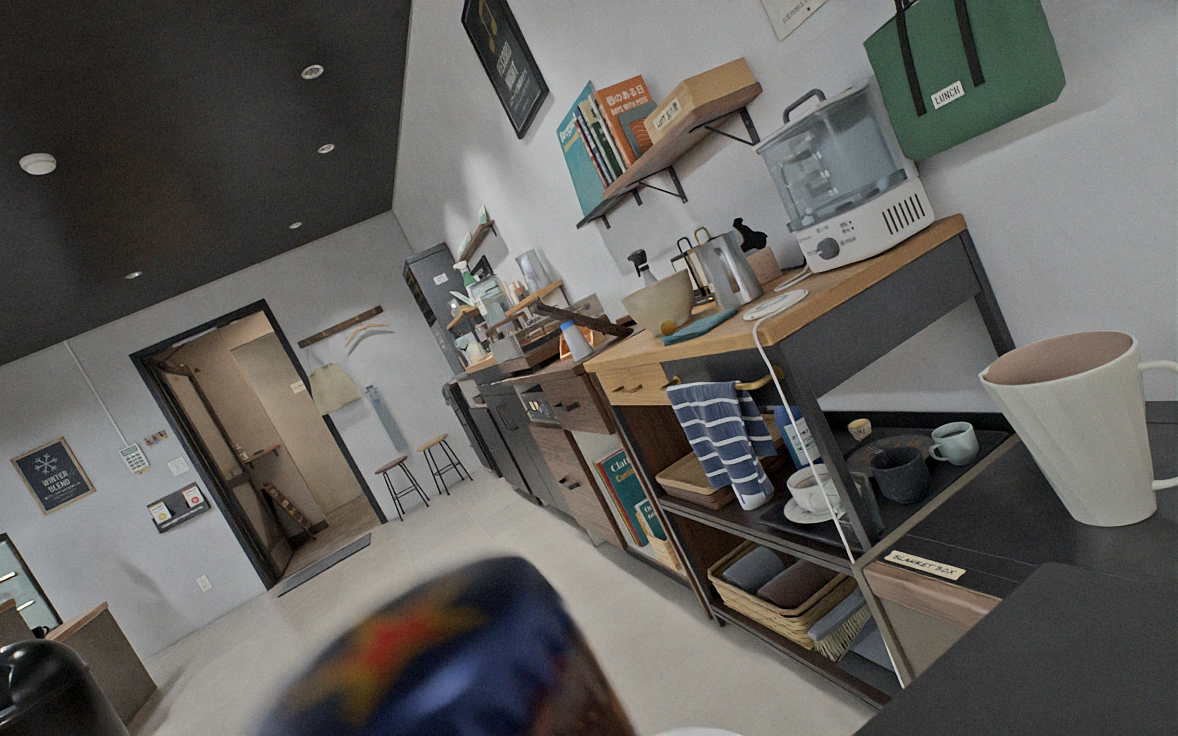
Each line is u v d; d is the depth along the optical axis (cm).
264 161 318.0
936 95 77.6
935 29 75.8
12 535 417.0
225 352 601.0
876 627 118.6
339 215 459.0
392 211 510.3
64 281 340.0
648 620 174.3
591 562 230.9
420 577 5.8
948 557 71.6
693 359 101.9
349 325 493.6
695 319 123.7
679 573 164.4
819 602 122.1
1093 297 82.1
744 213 134.4
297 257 484.5
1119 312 80.2
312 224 449.0
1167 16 63.5
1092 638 26.8
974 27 71.5
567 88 174.4
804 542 100.3
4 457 417.6
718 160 133.6
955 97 75.7
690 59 126.5
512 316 306.1
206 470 460.3
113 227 307.7
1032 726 24.4
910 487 93.6
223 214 356.6
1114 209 75.4
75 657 197.4
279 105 273.6
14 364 421.8
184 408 471.8
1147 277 75.7
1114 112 71.0
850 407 134.3
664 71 135.2
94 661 314.7
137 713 325.4
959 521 76.9
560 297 260.2
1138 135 70.1
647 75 140.9
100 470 435.2
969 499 80.2
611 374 137.5
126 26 188.8
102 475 435.4
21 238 276.1
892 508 97.2
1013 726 24.8
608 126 137.4
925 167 93.8
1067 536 65.8
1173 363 57.0
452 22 222.4
